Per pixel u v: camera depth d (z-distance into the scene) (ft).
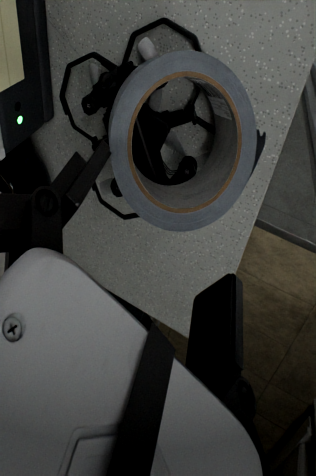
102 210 1.245
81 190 0.399
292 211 4.165
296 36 0.739
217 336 0.442
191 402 0.282
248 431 0.377
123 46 0.948
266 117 0.838
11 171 1.075
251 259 4.725
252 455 0.291
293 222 4.214
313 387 5.101
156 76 0.676
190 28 0.842
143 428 0.235
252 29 0.776
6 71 0.881
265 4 0.744
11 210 0.351
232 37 0.804
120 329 0.281
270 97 0.815
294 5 0.719
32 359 0.226
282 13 0.735
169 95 0.940
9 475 0.181
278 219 4.296
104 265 1.366
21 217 0.354
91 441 0.216
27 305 0.246
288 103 0.801
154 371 0.272
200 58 0.685
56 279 0.272
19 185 1.073
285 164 3.982
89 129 1.123
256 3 0.752
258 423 6.045
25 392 0.211
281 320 4.890
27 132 1.017
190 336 0.494
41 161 1.197
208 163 0.848
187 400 0.281
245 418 0.365
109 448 0.220
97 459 0.214
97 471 0.210
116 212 1.077
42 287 0.261
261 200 0.931
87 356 0.249
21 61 0.932
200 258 1.113
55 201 0.381
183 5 0.829
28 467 0.188
